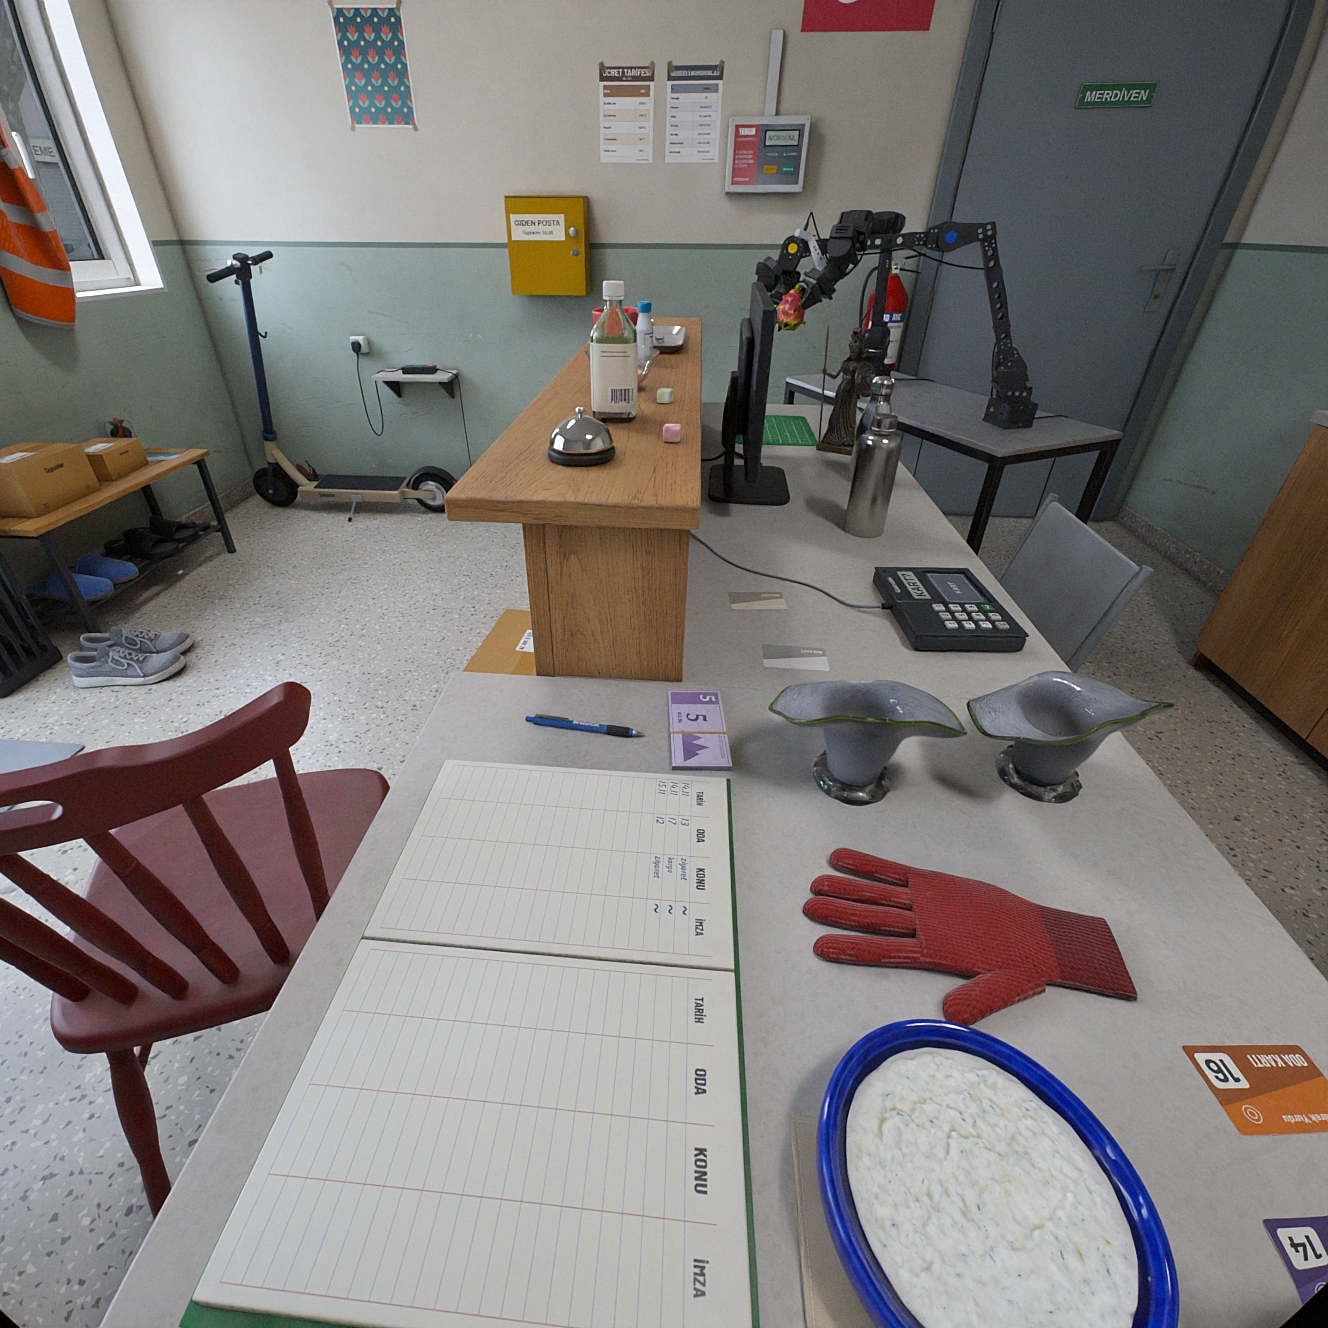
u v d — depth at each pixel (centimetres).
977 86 239.3
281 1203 38.6
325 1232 37.5
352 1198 38.8
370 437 331.1
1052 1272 34.6
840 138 252.5
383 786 108.6
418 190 273.0
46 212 214.1
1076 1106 40.3
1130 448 300.1
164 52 256.6
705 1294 35.5
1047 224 260.2
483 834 61.6
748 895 57.6
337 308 300.0
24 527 198.1
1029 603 120.5
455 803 64.8
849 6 233.1
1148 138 244.5
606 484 74.3
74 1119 106.7
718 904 55.4
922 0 230.9
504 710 79.0
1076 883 58.8
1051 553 118.0
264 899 91.0
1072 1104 40.5
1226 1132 43.1
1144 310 272.9
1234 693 204.1
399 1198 38.8
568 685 83.3
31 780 51.4
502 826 62.4
